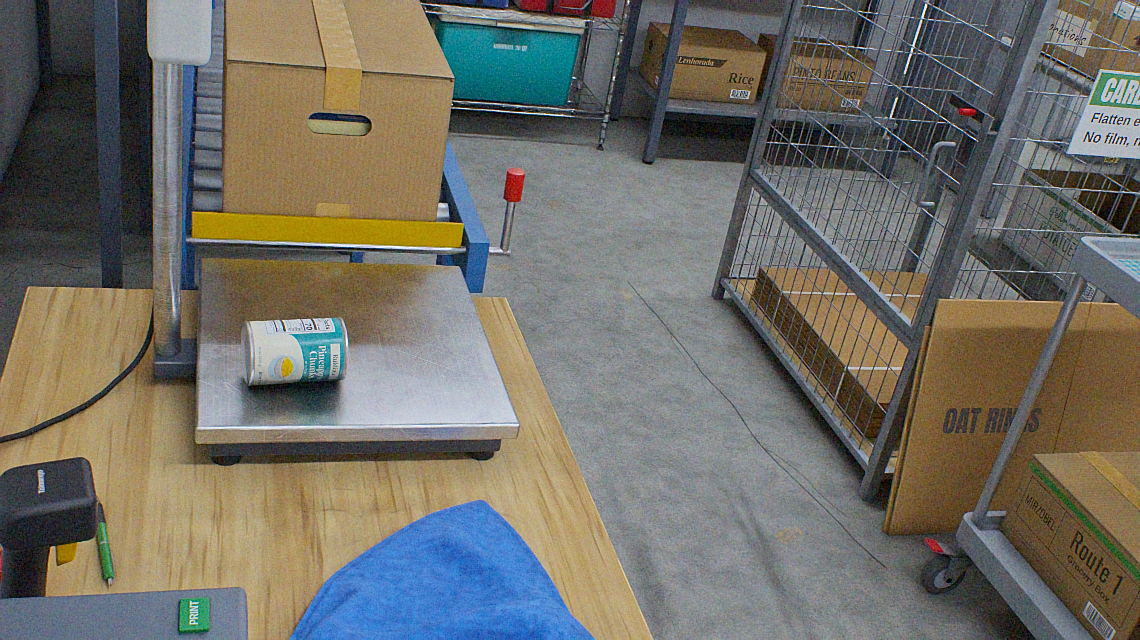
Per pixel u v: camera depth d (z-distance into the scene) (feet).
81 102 13.456
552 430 4.831
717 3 15.882
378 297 5.141
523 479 4.499
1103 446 8.928
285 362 4.276
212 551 3.862
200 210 5.665
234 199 5.320
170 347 4.592
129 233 10.817
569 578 4.039
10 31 11.655
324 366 4.346
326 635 3.521
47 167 11.772
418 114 5.314
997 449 8.636
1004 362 8.396
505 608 3.697
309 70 5.081
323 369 4.352
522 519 4.282
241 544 3.915
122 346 4.849
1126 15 10.242
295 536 3.994
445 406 4.467
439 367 4.710
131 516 3.946
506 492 4.409
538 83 14.380
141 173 10.630
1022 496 7.721
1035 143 18.671
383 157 5.388
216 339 4.616
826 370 9.887
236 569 3.806
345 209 5.484
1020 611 7.290
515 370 5.205
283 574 3.822
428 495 4.314
